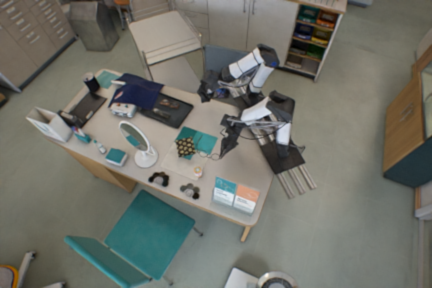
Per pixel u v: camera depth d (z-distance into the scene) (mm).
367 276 1702
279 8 2110
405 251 1781
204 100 1439
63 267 1750
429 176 1832
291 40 2447
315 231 1886
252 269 1756
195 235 1886
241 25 2421
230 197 1187
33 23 2527
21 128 2425
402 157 1790
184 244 1852
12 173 2157
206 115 1540
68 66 2901
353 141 2300
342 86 2666
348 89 2643
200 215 1966
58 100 2613
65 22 2884
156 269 1338
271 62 1188
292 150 1367
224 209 1243
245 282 1654
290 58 2716
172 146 1428
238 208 1244
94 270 1745
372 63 2874
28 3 2409
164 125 1505
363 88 2654
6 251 1802
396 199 1998
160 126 1502
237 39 2591
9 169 2178
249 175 1335
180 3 2457
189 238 1875
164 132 1480
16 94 2681
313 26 2356
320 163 2186
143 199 1549
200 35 1788
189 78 2481
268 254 1808
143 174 1342
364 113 2473
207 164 1370
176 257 1803
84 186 2092
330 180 2102
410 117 1835
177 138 1455
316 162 2192
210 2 2323
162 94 1615
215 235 1886
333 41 3083
